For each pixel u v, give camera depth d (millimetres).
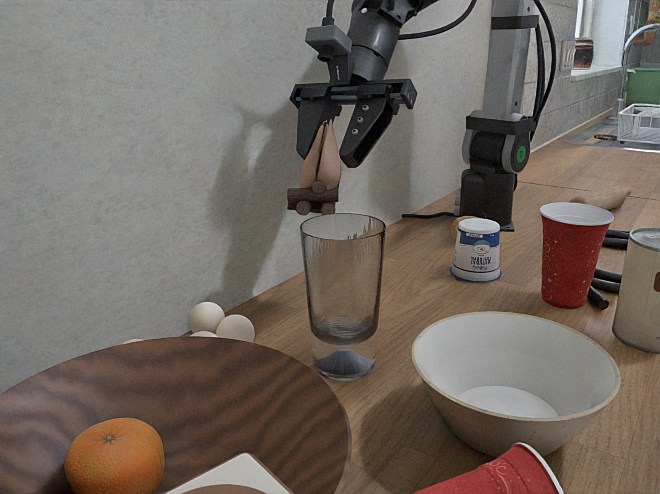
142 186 518
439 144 1044
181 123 541
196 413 415
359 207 848
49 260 455
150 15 489
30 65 412
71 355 489
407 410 462
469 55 1083
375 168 866
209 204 593
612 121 2004
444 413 394
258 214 661
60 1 420
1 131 404
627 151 1526
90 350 504
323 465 323
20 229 430
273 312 636
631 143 1669
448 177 1109
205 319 556
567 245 598
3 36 391
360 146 589
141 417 410
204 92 557
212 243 608
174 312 581
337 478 296
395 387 493
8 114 405
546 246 623
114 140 484
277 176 676
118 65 473
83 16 438
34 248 442
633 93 2495
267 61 623
